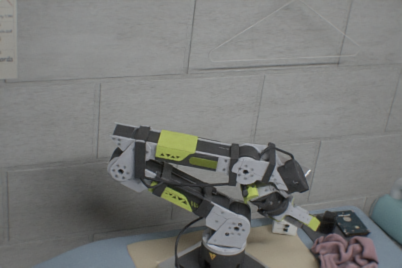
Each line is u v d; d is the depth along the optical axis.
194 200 1.376
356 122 1.846
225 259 1.420
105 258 1.510
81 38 1.442
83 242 1.702
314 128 1.801
